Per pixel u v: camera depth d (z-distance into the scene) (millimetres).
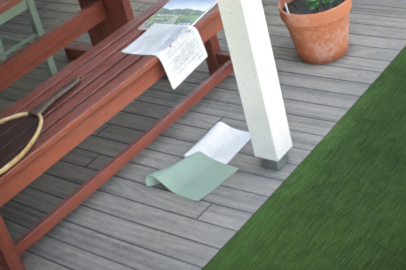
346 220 2539
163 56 2812
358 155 2828
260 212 2672
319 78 3346
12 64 3303
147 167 3045
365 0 3895
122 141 3247
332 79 3316
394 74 3248
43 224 2658
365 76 3279
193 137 3161
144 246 2637
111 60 2846
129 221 2774
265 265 2439
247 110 2765
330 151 2887
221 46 3795
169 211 2777
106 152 3199
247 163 2930
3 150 2456
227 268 2464
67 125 2510
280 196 2724
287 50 3620
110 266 2580
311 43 3384
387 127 2936
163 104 3437
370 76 3270
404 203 2545
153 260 2565
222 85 3471
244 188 2802
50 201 2978
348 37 3473
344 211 2580
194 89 3239
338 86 3257
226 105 3319
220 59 3464
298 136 3010
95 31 3802
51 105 2633
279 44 3687
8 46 4361
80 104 2628
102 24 3745
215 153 3028
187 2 3137
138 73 2733
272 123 2749
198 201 2793
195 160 2985
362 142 2891
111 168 2887
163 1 3211
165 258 2562
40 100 2696
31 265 2663
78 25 3569
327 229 2522
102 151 3212
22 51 3349
